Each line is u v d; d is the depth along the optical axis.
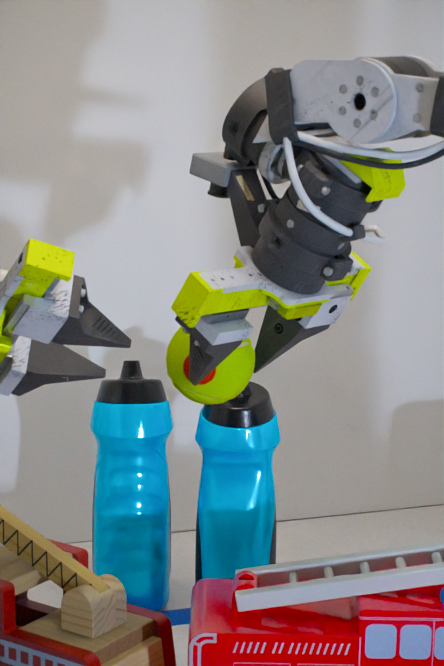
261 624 1.166
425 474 1.775
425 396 1.752
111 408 1.418
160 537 1.447
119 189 1.586
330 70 1.038
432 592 1.178
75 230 1.581
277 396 1.694
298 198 1.081
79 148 1.564
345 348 1.707
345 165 1.062
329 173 1.065
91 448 1.638
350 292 1.181
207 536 1.410
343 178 1.059
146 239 1.607
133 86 1.568
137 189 1.592
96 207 1.583
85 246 1.588
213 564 1.411
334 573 1.212
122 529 1.432
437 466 1.777
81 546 1.644
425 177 1.693
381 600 1.162
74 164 1.566
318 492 1.736
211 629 1.156
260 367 1.201
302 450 1.718
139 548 1.434
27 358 1.143
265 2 1.593
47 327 1.084
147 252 1.611
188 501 1.687
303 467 1.723
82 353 1.612
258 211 1.139
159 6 1.558
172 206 1.608
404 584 1.167
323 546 1.654
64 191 1.568
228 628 1.158
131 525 1.431
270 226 1.095
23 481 1.622
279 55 1.610
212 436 1.388
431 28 1.657
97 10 1.539
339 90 1.037
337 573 1.212
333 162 1.065
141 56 1.564
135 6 1.551
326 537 1.681
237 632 1.151
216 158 1.150
